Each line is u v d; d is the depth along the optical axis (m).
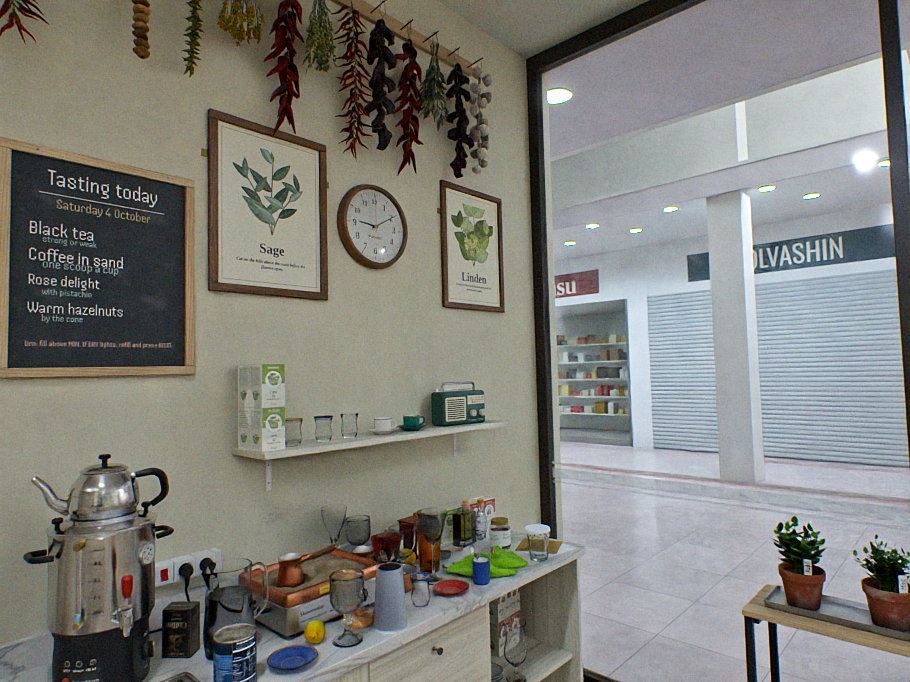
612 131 3.940
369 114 2.111
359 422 2.068
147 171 1.564
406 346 2.258
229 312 1.732
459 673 1.636
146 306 1.552
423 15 2.434
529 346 2.872
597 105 3.543
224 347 1.715
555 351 3.045
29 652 1.316
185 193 1.642
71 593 1.149
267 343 1.819
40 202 1.388
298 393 1.891
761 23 2.729
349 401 2.041
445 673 1.596
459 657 1.640
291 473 1.856
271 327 1.832
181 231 1.631
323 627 1.411
